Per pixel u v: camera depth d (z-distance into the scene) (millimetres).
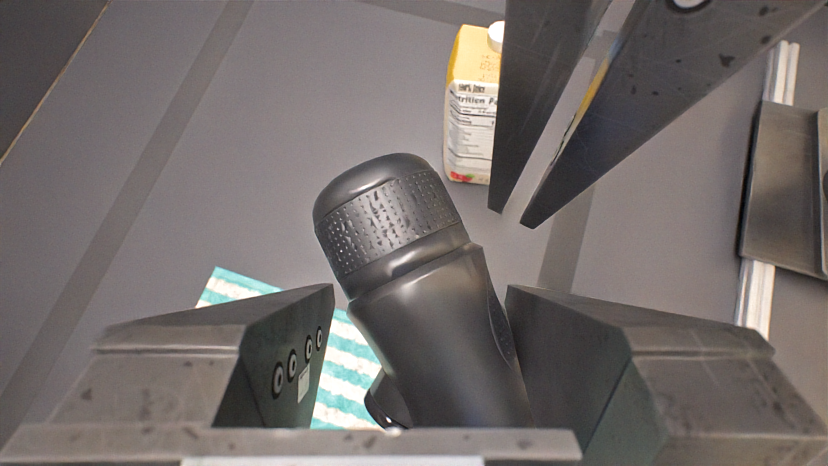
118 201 517
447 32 569
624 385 78
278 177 517
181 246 496
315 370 136
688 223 474
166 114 552
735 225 470
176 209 510
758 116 482
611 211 482
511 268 468
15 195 527
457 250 152
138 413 66
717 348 75
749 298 428
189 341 75
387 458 58
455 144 407
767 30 74
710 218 474
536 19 91
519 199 492
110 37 594
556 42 92
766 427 66
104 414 66
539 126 110
